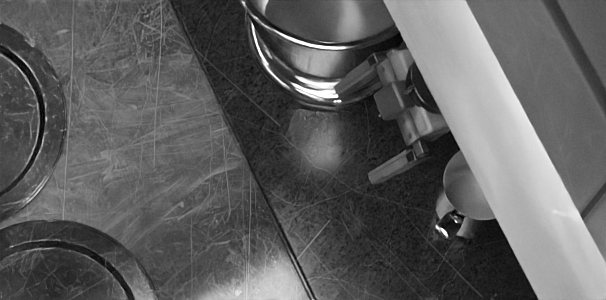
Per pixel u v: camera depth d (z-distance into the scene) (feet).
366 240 5.359
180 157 5.944
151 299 5.787
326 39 5.503
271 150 5.441
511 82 2.153
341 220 5.377
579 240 2.320
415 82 4.341
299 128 5.462
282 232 5.371
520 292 5.311
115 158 5.943
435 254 5.346
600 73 1.822
